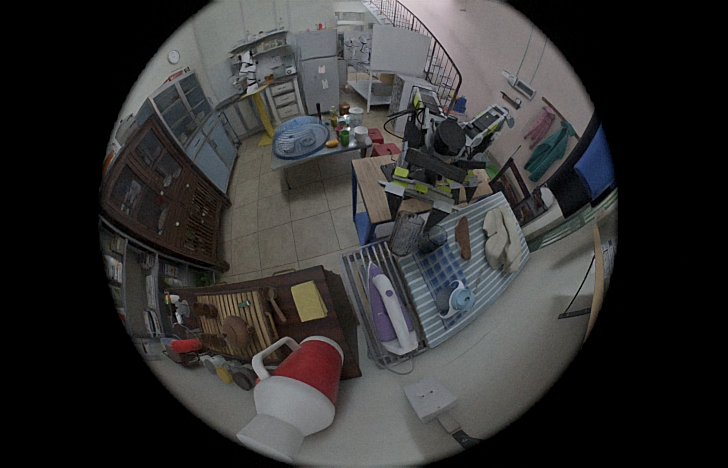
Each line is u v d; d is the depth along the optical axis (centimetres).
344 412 12.7
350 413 12.3
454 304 30.0
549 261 25.4
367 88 249.0
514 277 39.9
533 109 70.0
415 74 165.7
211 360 16.5
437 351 30.2
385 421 8.4
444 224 51.0
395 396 16.4
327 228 136.0
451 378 15.4
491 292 38.5
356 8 147.1
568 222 39.5
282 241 128.8
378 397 17.4
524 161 127.3
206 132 95.5
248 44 80.7
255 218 137.8
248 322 30.2
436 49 161.4
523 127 104.4
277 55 127.4
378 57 133.9
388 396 17.0
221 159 131.2
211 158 110.8
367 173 68.3
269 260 120.1
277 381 10.3
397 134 202.8
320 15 78.9
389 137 197.9
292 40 111.3
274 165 109.6
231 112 150.1
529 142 105.1
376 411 12.2
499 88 107.0
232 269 112.1
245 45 78.9
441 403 8.0
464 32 74.2
